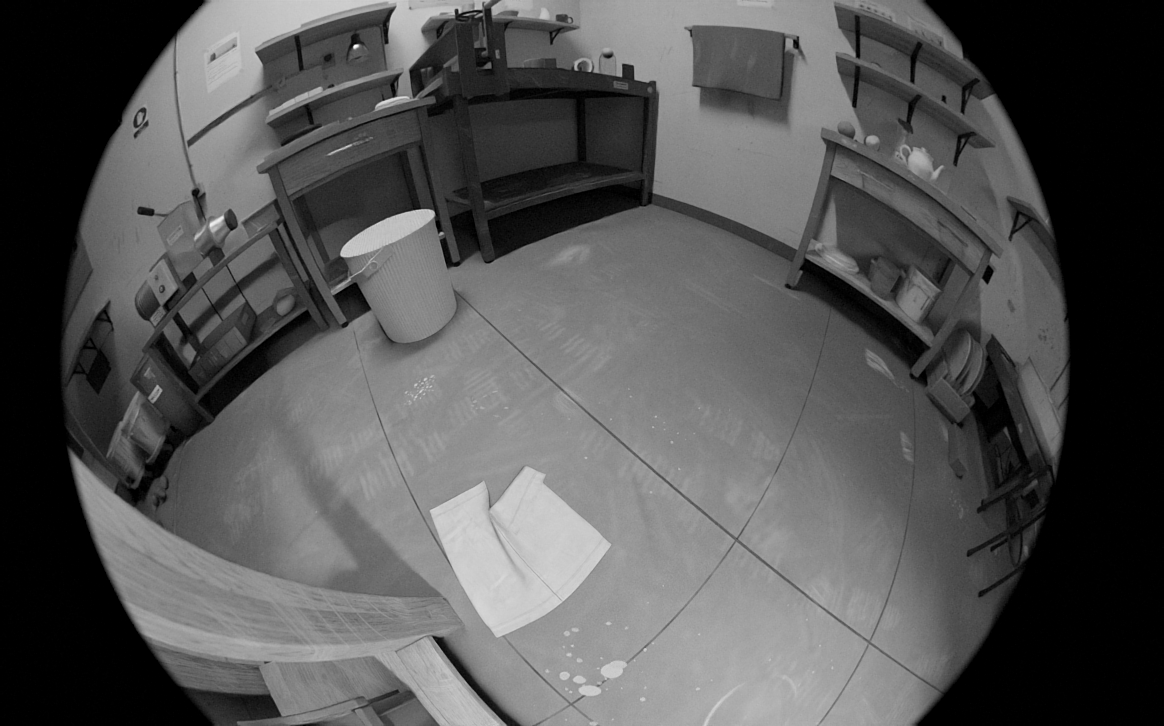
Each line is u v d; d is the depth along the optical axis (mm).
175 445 503
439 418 700
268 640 54
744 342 833
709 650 302
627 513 523
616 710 240
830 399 647
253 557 347
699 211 1563
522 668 312
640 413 686
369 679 173
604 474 586
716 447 603
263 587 89
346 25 409
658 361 798
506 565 457
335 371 837
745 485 528
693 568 427
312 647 87
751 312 940
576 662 320
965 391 345
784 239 1220
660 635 343
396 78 785
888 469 444
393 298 770
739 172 1209
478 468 605
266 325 848
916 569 205
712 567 421
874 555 308
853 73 339
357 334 973
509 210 1170
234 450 574
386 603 239
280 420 685
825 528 409
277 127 575
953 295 448
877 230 735
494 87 748
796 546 404
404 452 631
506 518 520
